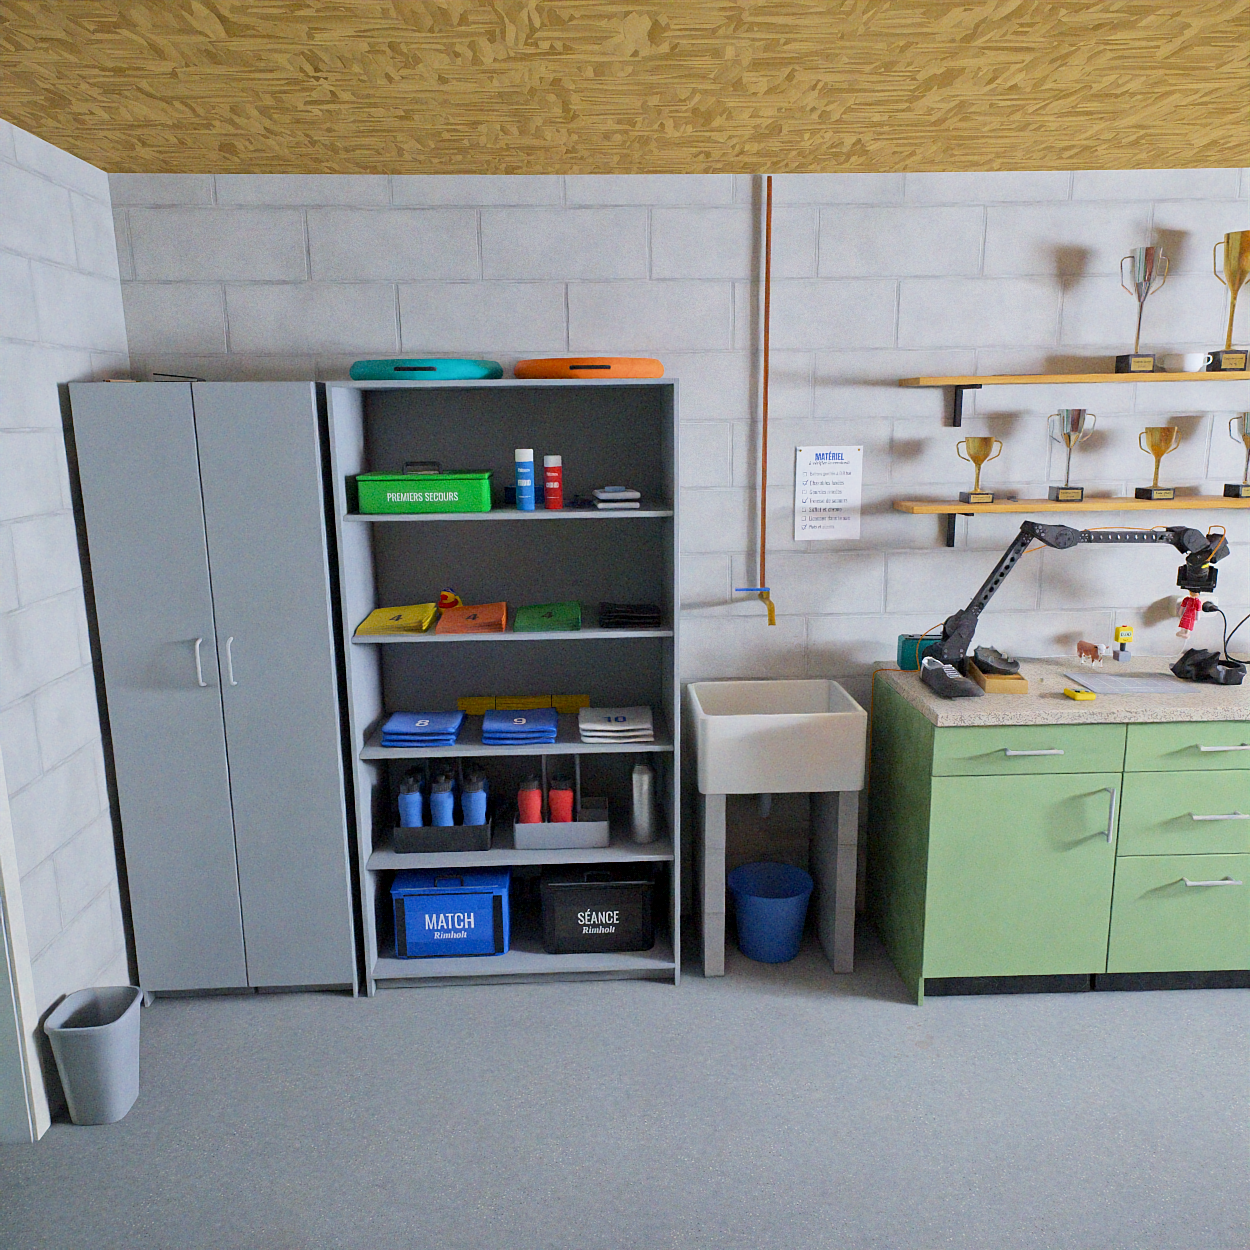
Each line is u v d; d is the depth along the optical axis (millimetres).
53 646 2594
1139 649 3389
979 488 3151
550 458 2860
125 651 2782
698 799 3192
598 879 3109
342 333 3077
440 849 3045
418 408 3117
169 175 2969
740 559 3269
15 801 2412
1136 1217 2203
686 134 2595
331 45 1953
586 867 3192
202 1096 2621
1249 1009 2947
